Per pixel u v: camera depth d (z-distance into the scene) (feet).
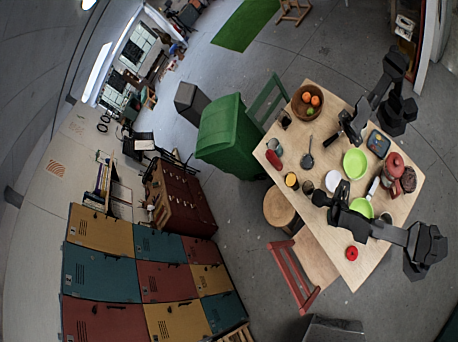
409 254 0.783
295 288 2.312
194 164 9.523
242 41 10.348
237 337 4.622
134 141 6.870
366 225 1.150
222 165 5.888
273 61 7.803
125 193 5.856
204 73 12.429
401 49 3.227
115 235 3.321
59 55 2.904
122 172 6.495
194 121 8.836
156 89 21.593
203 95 8.325
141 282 3.105
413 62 2.839
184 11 19.971
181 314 3.297
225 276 5.597
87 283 2.031
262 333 4.477
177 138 11.932
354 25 5.038
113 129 7.758
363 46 4.626
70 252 2.051
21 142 2.007
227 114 4.650
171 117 14.001
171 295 3.492
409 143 2.996
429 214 2.127
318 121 3.042
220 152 4.818
